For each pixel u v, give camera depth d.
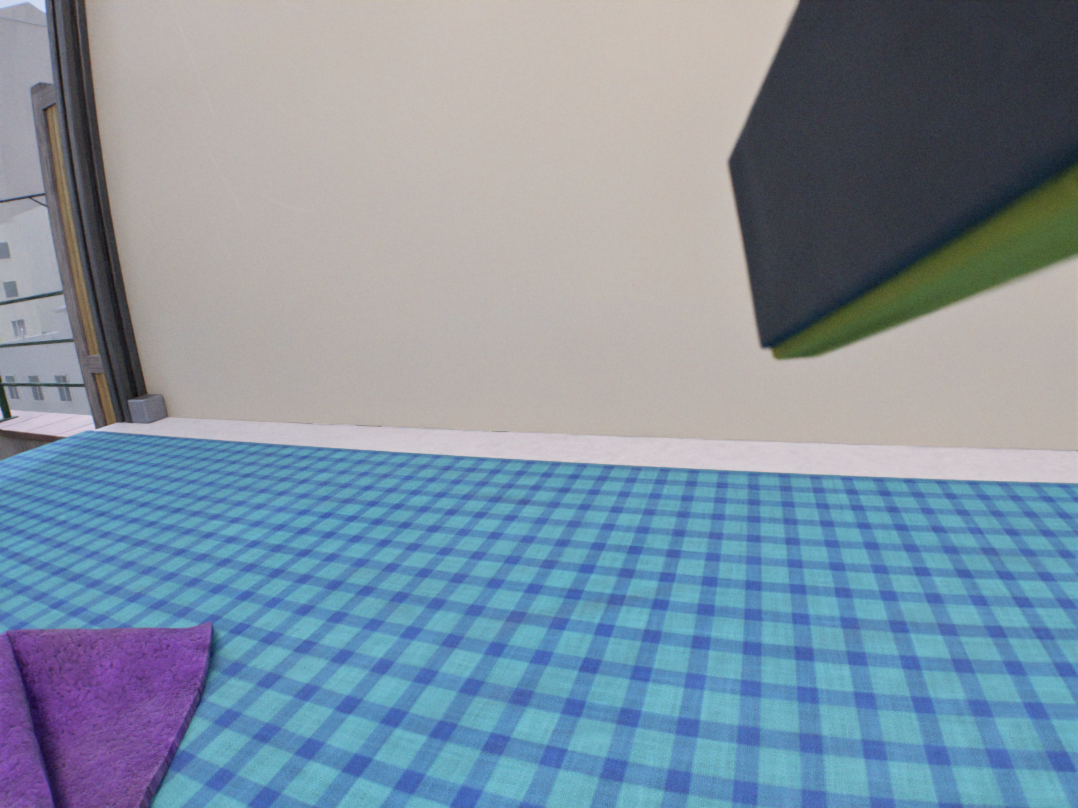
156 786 0.147
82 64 0.512
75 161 0.524
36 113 1.310
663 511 0.307
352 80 0.429
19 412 2.328
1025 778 0.125
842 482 0.319
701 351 0.399
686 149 0.364
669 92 0.357
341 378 0.513
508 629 0.220
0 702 0.144
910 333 0.347
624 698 0.179
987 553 0.231
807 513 0.288
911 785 0.132
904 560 0.236
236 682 0.196
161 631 0.201
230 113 0.477
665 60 0.352
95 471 0.441
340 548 0.293
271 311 0.520
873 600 0.212
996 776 0.128
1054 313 0.311
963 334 0.335
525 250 0.422
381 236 0.459
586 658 0.200
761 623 0.208
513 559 0.271
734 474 0.346
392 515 0.328
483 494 0.348
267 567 0.278
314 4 0.421
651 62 0.356
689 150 0.364
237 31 0.452
